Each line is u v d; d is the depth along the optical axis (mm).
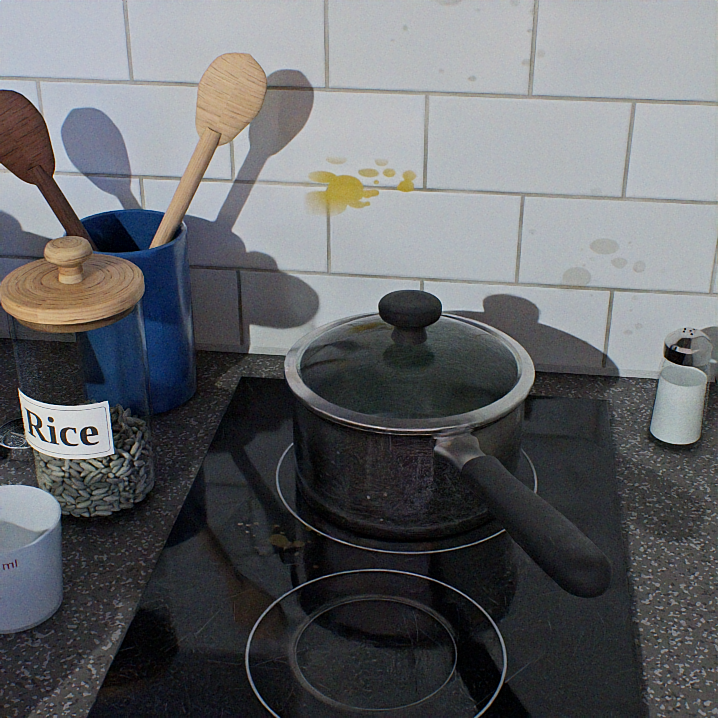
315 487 757
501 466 674
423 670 640
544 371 952
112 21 866
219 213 928
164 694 623
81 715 618
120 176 924
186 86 882
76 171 926
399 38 844
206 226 934
